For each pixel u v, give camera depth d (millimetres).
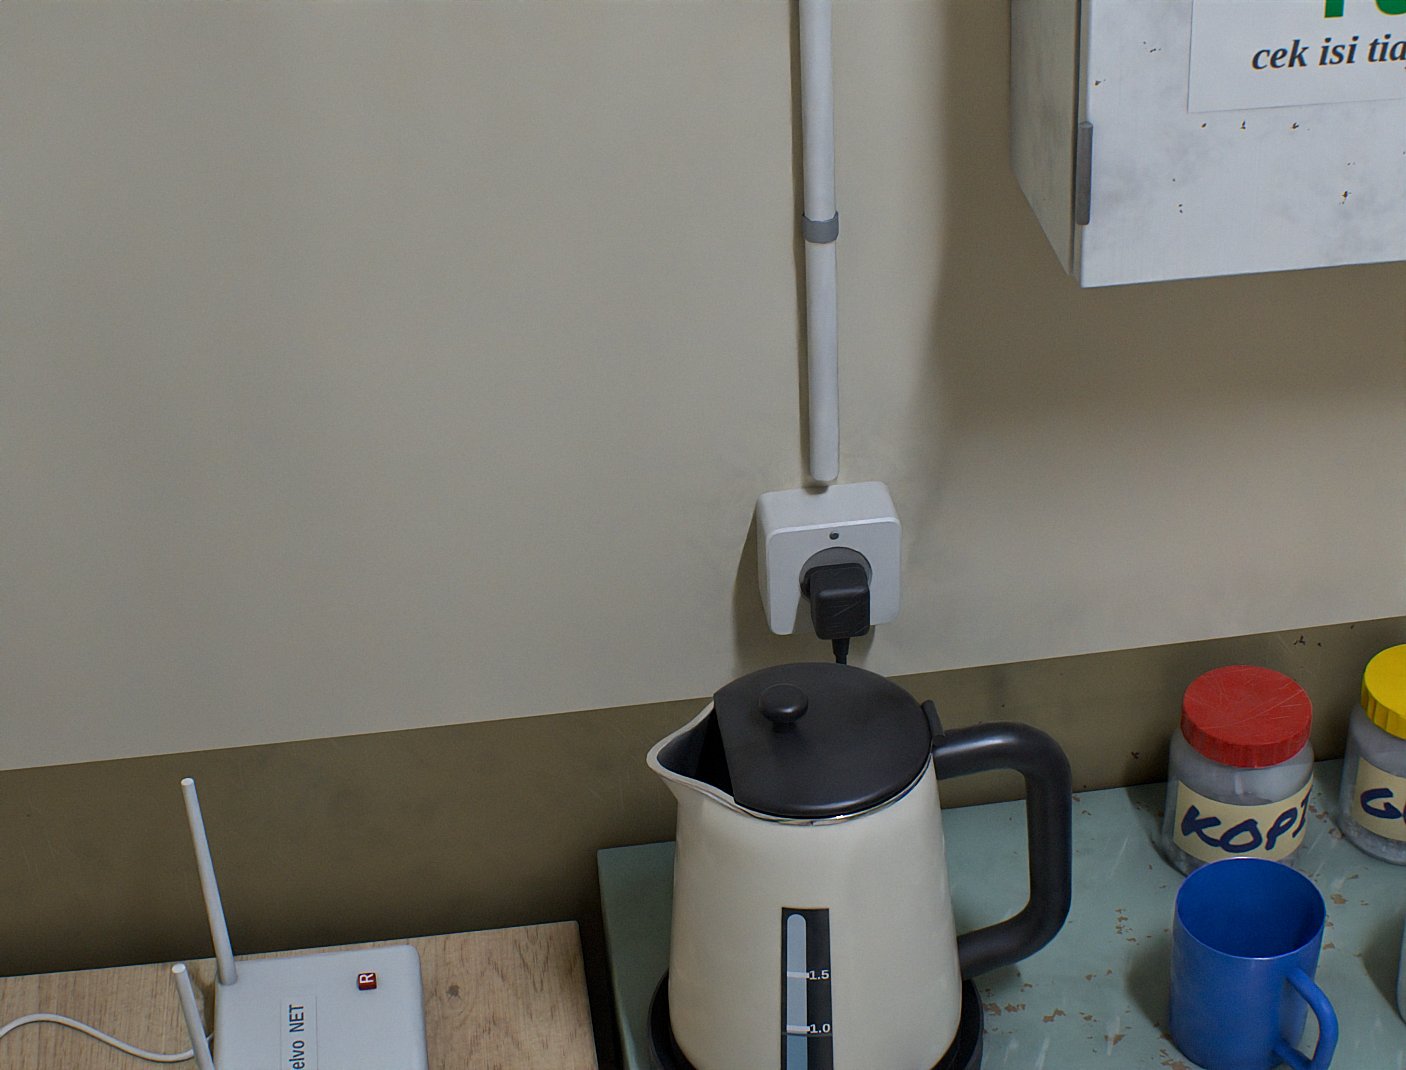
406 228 1299
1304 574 1493
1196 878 1359
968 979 1392
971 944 1353
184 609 1408
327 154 1271
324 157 1272
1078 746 1542
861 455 1408
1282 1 1132
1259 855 1451
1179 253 1199
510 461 1382
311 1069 1398
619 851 1528
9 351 1307
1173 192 1180
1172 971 1352
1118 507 1449
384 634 1434
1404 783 1444
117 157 1256
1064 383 1399
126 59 1229
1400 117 1172
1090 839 1517
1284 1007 1322
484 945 1522
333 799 1493
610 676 1469
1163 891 1476
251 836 1501
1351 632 1521
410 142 1273
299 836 1505
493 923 1560
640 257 1325
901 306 1360
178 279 1298
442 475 1382
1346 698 1549
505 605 1433
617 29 1254
